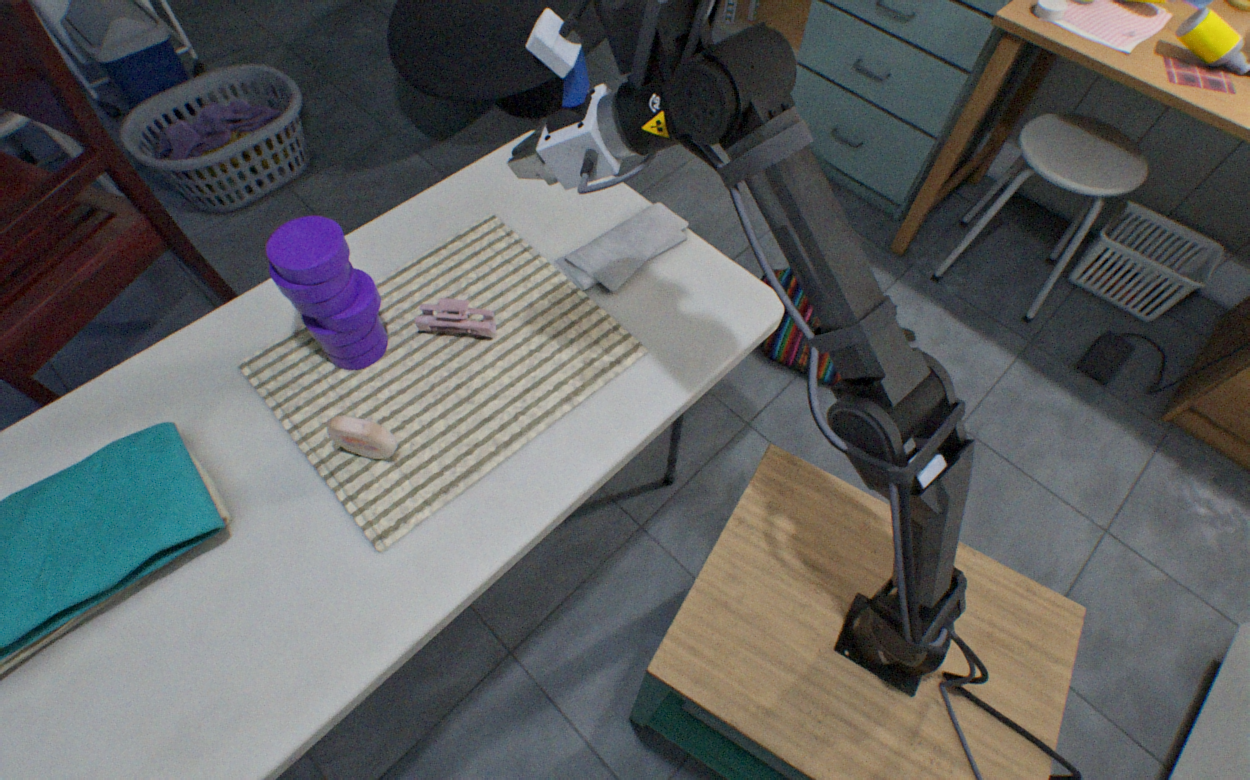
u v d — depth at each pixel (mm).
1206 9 1291
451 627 1433
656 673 748
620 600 1476
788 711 732
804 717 729
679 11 455
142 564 714
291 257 725
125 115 2298
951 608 633
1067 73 1925
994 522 1605
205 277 1595
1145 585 1535
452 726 1332
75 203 1461
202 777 647
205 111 1935
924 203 1888
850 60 1901
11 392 1703
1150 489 1667
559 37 484
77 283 1323
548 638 1428
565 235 1052
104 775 646
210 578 749
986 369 1847
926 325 1923
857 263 470
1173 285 1826
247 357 904
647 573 1510
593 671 1396
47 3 1999
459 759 1302
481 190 1100
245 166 1973
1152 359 1885
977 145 2245
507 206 1082
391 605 740
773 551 828
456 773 1289
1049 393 1811
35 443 830
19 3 1071
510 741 1321
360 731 1322
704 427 1718
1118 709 1391
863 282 471
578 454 848
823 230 458
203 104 2173
